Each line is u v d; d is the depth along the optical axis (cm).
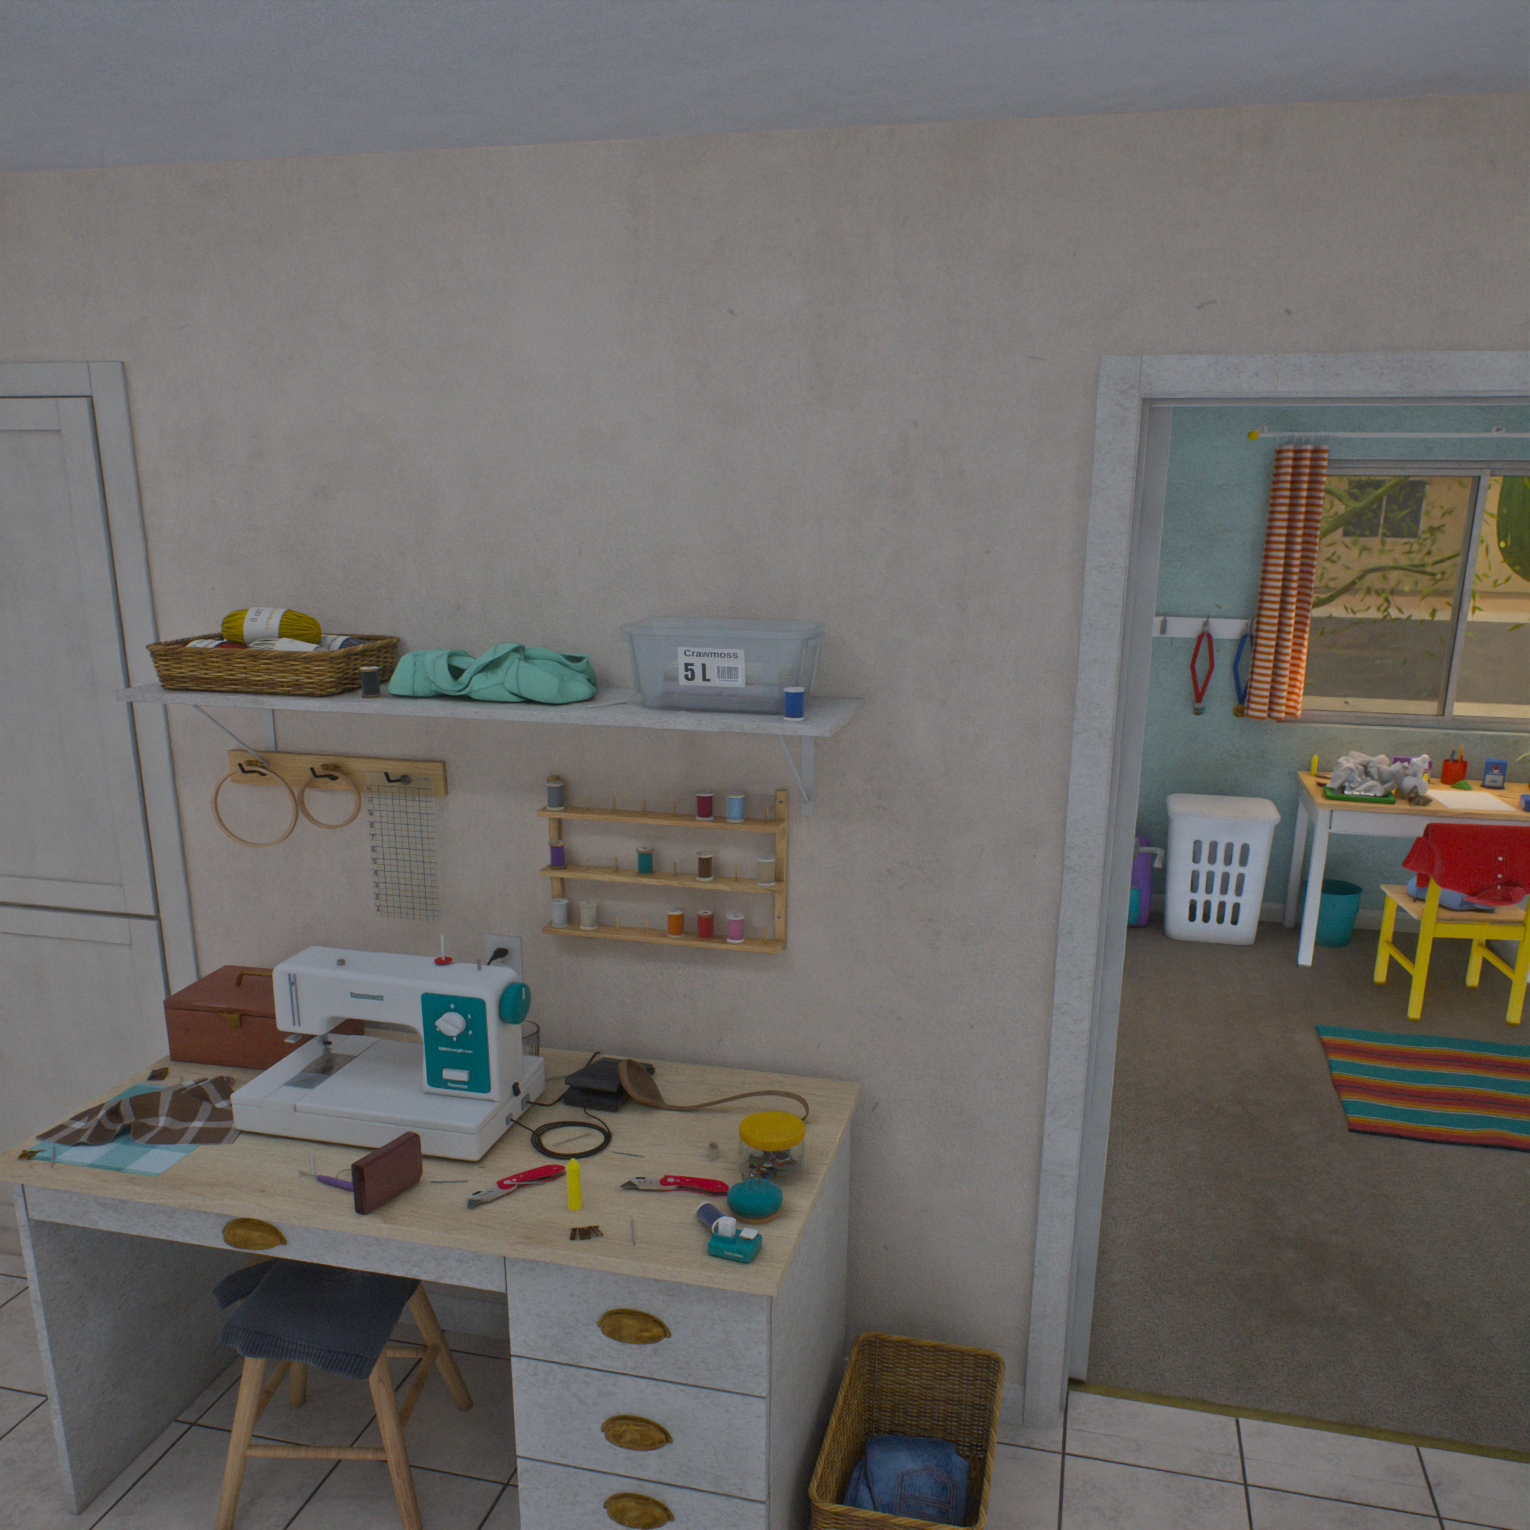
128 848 246.9
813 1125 207.9
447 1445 230.7
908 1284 235.8
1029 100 172.3
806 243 191.5
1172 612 492.3
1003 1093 221.2
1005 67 158.9
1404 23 142.7
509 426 209.4
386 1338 201.9
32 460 229.9
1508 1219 305.4
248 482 222.7
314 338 212.9
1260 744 498.0
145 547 230.2
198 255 213.6
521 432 209.2
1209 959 472.0
